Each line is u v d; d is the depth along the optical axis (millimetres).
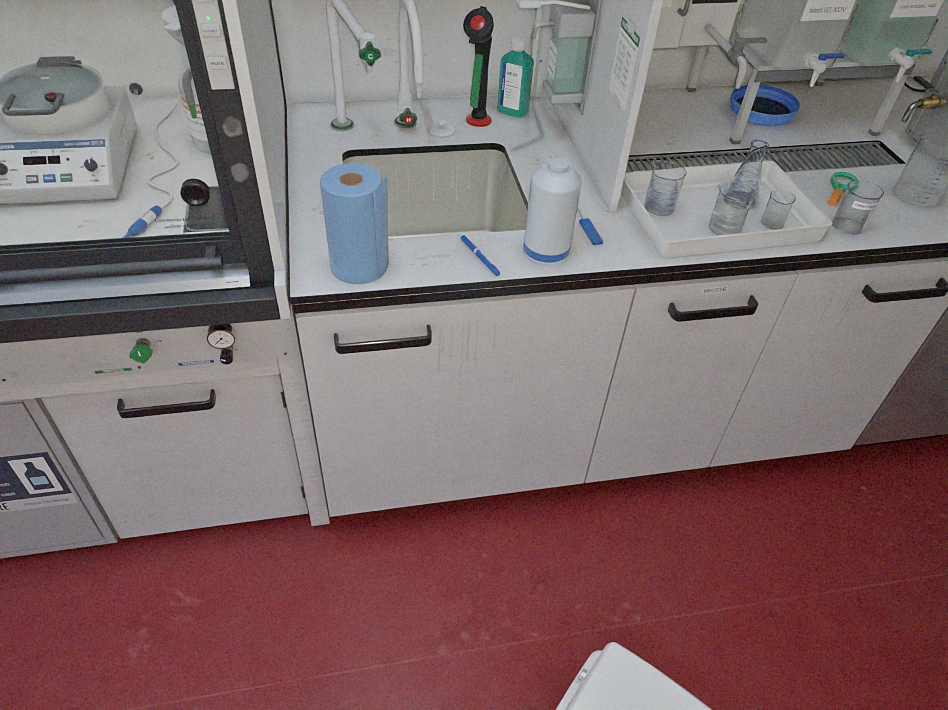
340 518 2077
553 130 1881
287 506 2003
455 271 1457
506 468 1954
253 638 1826
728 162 1815
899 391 2040
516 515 2112
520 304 1535
